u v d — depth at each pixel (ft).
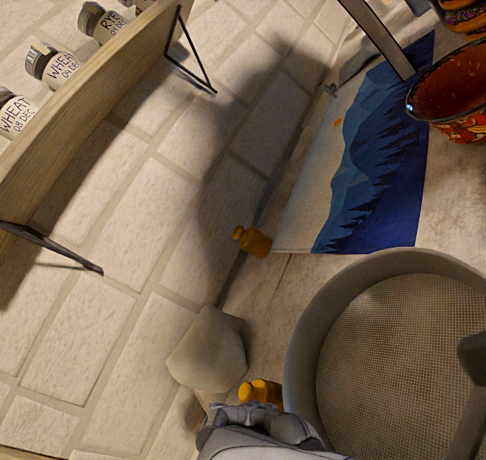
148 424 1.451
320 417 0.722
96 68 0.974
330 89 2.127
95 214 1.446
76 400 1.265
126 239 1.526
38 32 1.311
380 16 2.166
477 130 0.660
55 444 1.180
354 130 1.522
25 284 1.218
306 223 1.455
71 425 1.238
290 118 2.261
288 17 2.429
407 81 1.285
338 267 1.071
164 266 1.640
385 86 1.464
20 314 1.187
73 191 1.389
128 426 1.390
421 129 1.023
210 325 1.227
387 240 0.911
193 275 1.715
